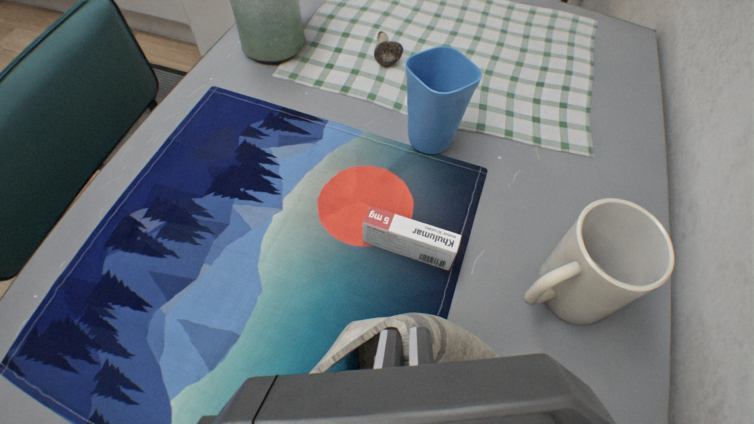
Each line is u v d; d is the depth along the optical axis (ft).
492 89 1.751
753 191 1.077
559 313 1.205
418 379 0.379
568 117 1.691
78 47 1.570
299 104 1.627
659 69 1.943
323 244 1.301
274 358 1.105
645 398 1.109
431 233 1.199
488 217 1.404
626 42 2.036
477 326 1.198
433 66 1.418
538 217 1.418
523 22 2.042
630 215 1.113
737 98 1.272
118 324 1.112
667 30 2.037
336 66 1.759
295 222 1.332
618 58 1.953
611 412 1.085
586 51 1.951
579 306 1.114
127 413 0.991
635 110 1.757
